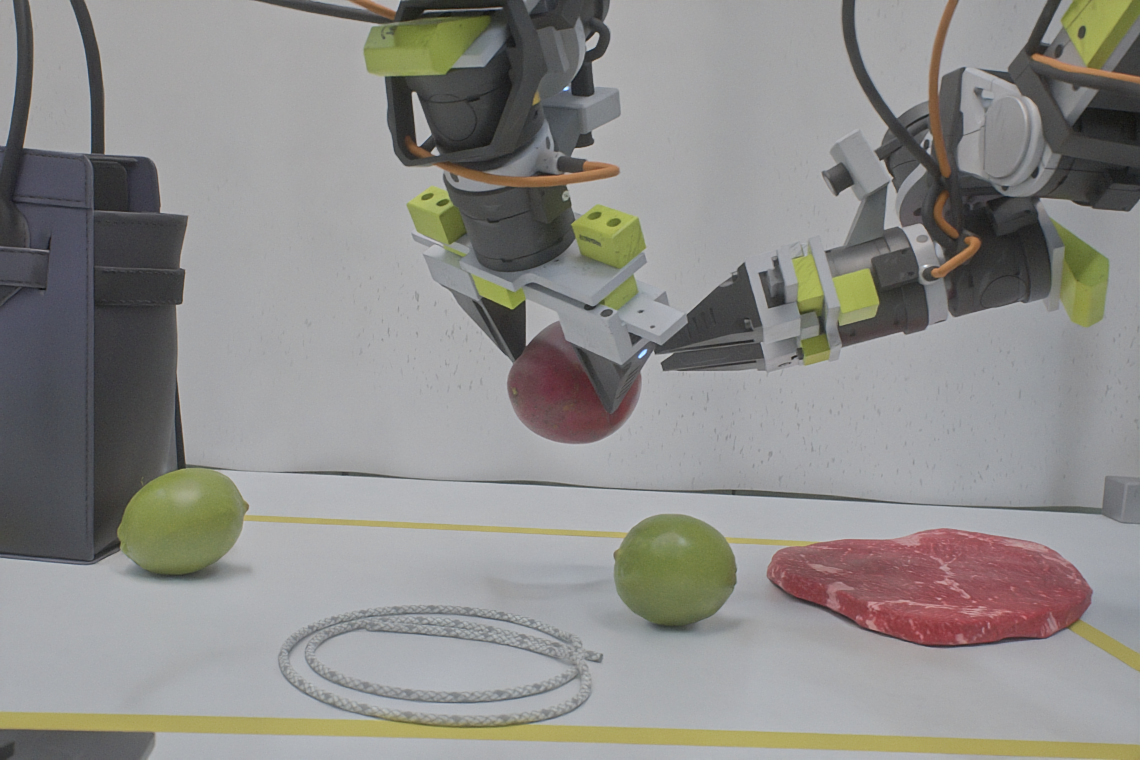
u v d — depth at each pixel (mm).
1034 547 925
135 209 866
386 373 1108
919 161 692
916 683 654
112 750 415
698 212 1115
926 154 689
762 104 1126
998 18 1120
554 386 724
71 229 770
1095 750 579
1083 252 705
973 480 1165
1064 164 645
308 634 660
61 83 1063
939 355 1147
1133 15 585
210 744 516
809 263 688
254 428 1088
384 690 580
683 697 608
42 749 388
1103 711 633
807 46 1127
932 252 718
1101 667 705
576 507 1034
